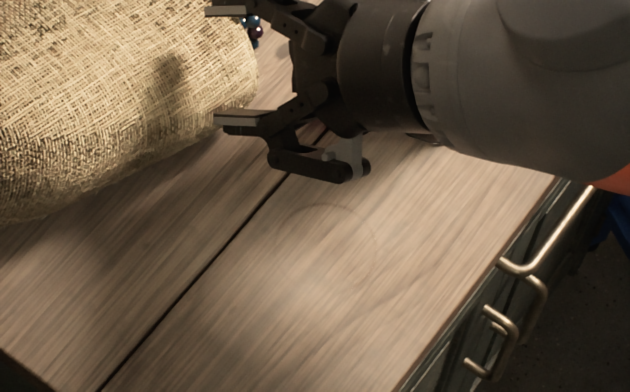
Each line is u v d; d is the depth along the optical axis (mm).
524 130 711
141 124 898
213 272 933
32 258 932
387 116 793
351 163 848
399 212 960
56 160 863
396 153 981
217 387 896
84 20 900
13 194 864
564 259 1674
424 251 947
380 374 905
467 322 1230
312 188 966
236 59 949
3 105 830
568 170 714
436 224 957
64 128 858
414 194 967
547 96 679
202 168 969
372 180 971
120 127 887
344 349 912
